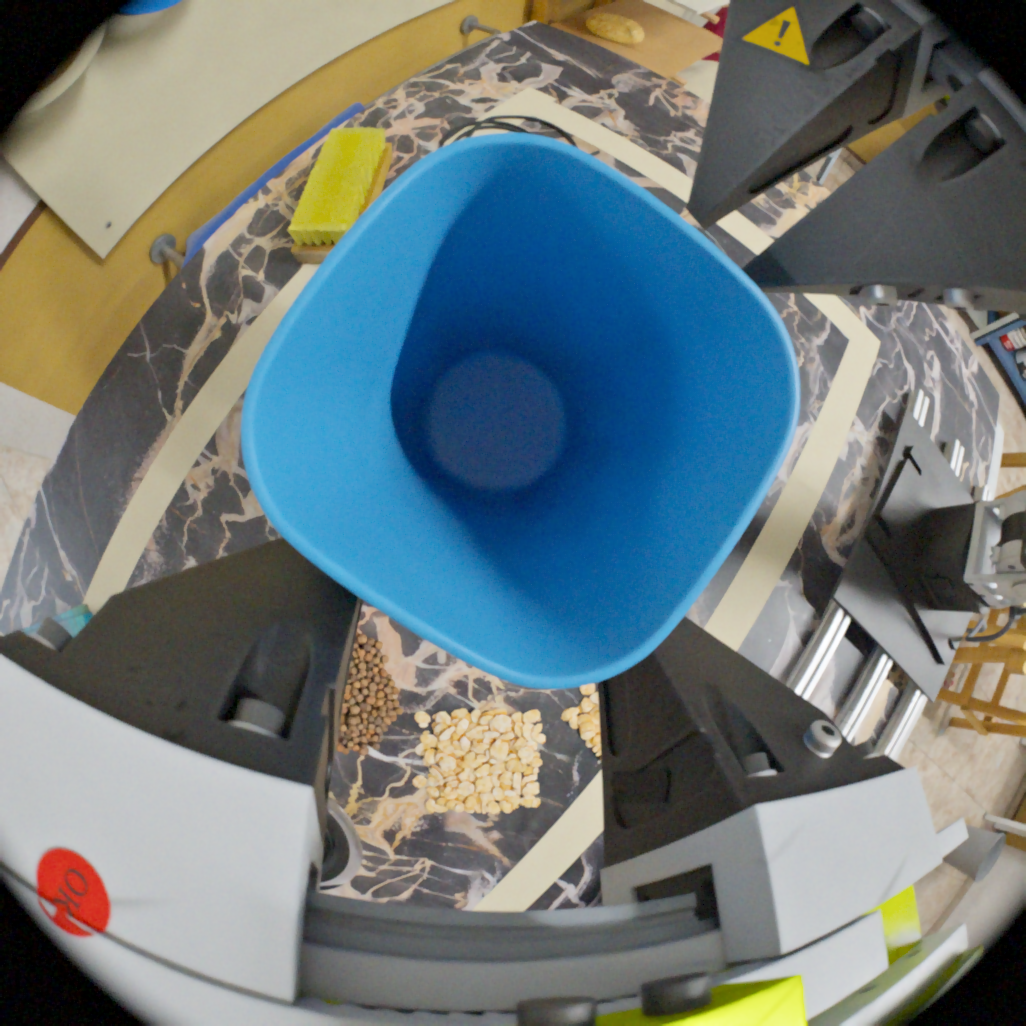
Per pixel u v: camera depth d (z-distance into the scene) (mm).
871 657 379
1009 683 1467
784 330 59
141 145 266
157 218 377
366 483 89
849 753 58
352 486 81
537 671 63
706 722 61
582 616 76
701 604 370
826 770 54
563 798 341
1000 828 1316
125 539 321
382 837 321
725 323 68
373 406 100
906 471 370
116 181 272
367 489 87
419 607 62
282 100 397
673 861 53
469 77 409
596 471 120
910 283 53
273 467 58
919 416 402
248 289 355
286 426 62
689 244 57
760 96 54
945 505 375
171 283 347
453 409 150
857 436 407
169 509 329
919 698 367
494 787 335
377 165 352
